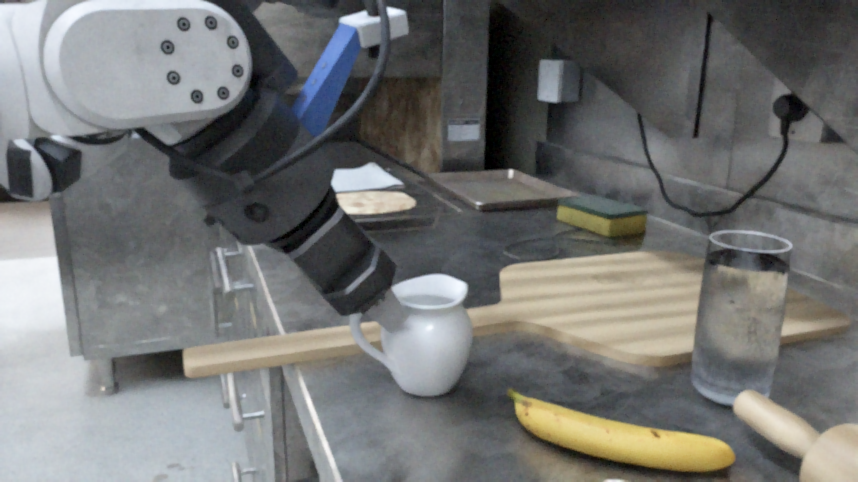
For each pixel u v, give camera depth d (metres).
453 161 1.638
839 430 0.444
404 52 1.532
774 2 0.698
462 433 0.539
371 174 1.358
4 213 4.932
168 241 2.337
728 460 0.491
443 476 0.485
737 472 0.494
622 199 1.314
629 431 0.495
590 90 1.431
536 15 1.026
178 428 2.222
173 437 2.171
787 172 0.982
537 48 1.610
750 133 1.040
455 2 1.542
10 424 2.231
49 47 0.334
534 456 0.510
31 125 0.349
